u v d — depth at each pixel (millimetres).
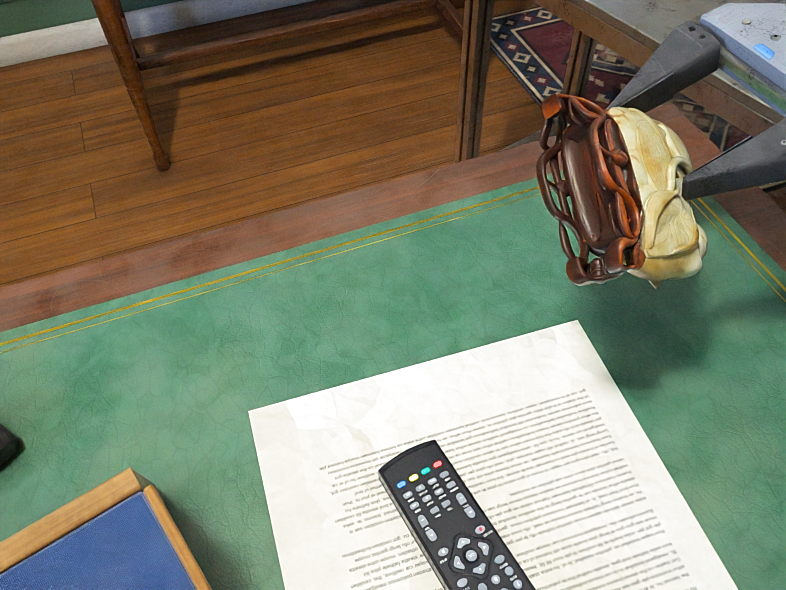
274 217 714
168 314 638
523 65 2164
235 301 646
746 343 608
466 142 1552
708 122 1978
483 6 1308
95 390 590
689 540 503
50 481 540
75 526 385
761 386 581
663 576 488
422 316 632
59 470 545
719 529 508
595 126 432
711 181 457
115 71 2190
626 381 586
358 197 730
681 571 490
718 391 579
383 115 2030
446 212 713
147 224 1772
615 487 529
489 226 700
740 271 658
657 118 803
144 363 606
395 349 610
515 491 528
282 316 635
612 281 653
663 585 484
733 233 688
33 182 1877
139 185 1863
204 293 653
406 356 605
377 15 2081
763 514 514
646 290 646
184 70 2187
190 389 589
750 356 599
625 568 492
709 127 1964
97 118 2044
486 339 615
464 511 498
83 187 1862
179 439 560
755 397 575
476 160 763
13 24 2152
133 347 616
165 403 581
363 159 1912
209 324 630
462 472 538
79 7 2186
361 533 510
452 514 496
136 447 556
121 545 387
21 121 2042
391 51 2233
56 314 641
